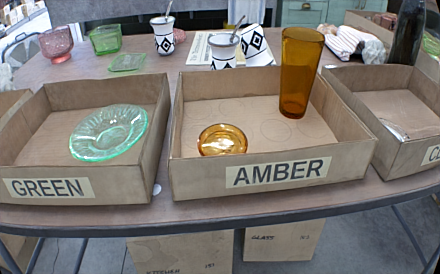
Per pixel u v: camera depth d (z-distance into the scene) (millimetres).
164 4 1882
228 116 430
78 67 654
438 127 393
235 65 519
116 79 441
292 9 2039
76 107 463
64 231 265
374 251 991
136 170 262
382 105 453
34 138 392
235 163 269
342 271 941
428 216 1084
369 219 1121
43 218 271
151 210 284
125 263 996
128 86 450
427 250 940
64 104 457
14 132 349
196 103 468
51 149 367
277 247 941
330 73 431
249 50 524
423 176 307
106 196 280
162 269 833
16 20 5563
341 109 353
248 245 940
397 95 486
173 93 511
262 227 878
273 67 459
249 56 533
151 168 301
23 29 5251
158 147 347
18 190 266
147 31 2595
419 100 471
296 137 380
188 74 448
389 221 1100
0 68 530
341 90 399
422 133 380
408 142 276
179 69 610
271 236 900
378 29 689
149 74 441
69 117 441
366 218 1127
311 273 947
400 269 907
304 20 2094
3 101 431
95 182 267
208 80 458
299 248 943
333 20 2107
